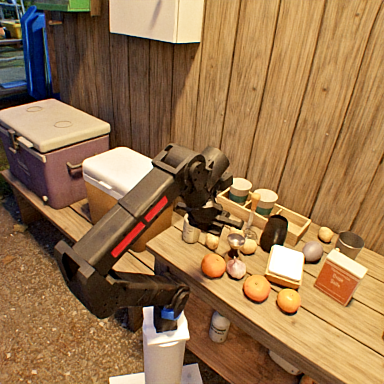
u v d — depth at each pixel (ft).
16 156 5.246
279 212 3.449
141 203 1.492
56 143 4.472
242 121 3.716
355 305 2.592
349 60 2.690
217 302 2.633
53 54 7.692
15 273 5.466
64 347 4.395
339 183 3.227
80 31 5.102
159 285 1.964
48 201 5.064
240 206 3.458
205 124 4.113
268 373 3.435
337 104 2.926
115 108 5.295
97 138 5.041
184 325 2.446
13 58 22.580
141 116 4.925
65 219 4.887
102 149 5.202
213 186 2.091
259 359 3.581
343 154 3.081
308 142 3.275
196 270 2.807
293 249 3.159
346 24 2.577
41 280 5.401
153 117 4.744
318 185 3.392
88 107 5.847
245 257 3.002
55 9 4.319
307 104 3.123
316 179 3.380
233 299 2.569
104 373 4.132
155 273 3.302
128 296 1.697
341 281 2.501
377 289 2.760
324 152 3.203
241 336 3.827
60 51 5.752
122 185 3.852
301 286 2.745
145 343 2.448
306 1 2.714
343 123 3.020
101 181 4.109
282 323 2.406
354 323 2.431
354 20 2.523
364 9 2.444
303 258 2.882
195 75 3.905
